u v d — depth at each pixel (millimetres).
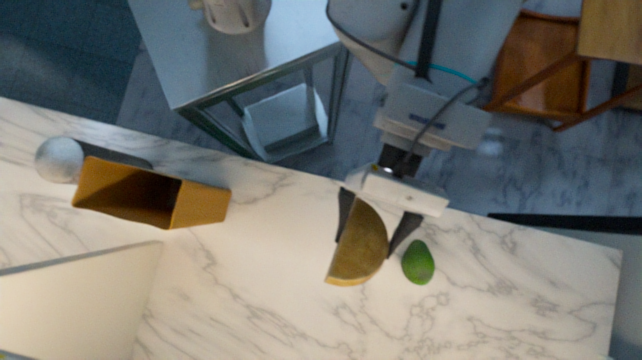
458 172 1455
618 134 1473
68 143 385
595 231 738
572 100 1349
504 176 1453
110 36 1514
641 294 602
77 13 1524
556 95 1351
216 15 507
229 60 532
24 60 1501
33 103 1482
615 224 687
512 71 1361
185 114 563
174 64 531
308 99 1229
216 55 533
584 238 752
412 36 252
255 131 1319
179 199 347
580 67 1363
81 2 1529
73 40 1511
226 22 514
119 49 1508
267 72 539
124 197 428
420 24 245
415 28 250
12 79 1492
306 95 1230
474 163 1459
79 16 1522
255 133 1318
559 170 1457
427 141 255
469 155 1463
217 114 1479
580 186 1450
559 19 1368
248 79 535
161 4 541
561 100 1349
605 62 1506
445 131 235
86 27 1517
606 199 1444
